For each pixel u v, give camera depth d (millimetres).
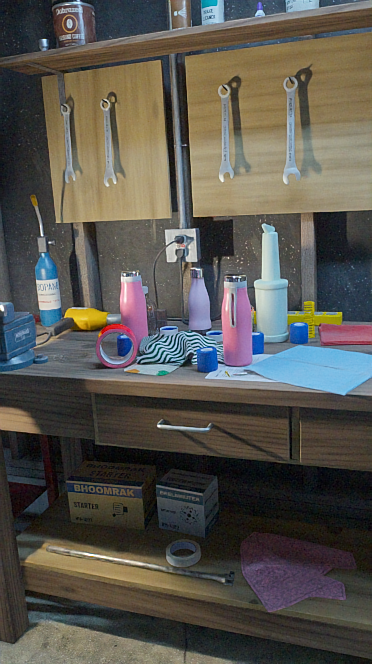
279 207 1774
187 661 1634
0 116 2131
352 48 1601
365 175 1671
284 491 2023
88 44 1630
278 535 1777
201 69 1750
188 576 1640
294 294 1931
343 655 1621
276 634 1514
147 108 1834
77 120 1922
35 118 2087
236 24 1488
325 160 1697
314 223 1788
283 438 1260
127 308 1549
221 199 1827
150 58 1897
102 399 1390
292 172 1688
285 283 1553
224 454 1317
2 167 2178
